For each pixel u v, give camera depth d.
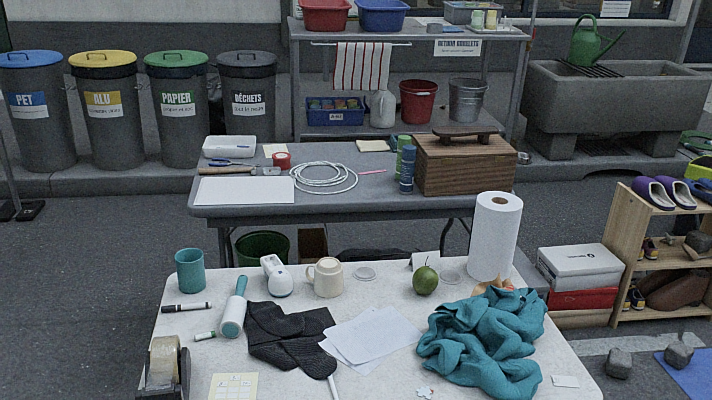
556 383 1.251
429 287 1.497
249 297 1.497
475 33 3.563
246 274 1.591
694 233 2.531
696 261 2.473
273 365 1.276
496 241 1.526
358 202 2.016
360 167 2.287
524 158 3.902
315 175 2.204
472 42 3.506
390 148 2.484
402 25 3.535
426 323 1.425
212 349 1.316
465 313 1.353
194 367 1.263
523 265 2.542
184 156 3.621
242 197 2.008
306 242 2.713
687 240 2.548
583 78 3.706
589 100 3.772
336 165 2.287
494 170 2.065
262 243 2.670
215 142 2.440
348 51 3.352
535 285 2.405
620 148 4.241
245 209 1.965
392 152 2.443
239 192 2.043
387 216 2.105
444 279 1.589
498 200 1.563
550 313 2.471
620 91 3.774
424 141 2.115
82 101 3.423
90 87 3.338
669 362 2.342
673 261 2.467
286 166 2.236
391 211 2.098
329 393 1.207
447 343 1.258
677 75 4.102
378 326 1.405
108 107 3.402
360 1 3.678
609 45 3.730
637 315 2.557
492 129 2.094
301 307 1.466
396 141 2.440
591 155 4.095
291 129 4.247
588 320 2.531
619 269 2.424
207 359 1.286
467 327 1.327
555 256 2.467
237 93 3.478
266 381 1.232
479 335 1.332
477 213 1.539
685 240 2.559
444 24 3.792
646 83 3.774
